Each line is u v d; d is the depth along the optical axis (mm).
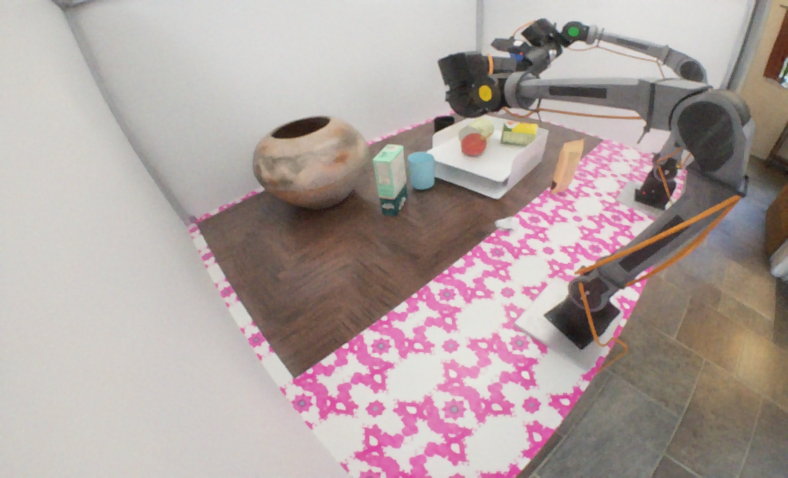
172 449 101
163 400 128
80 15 362
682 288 1439
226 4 561
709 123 171
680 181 806
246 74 706
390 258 644
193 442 121
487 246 651
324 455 321
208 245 723
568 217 706
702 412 902
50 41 217
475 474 319
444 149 874
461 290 566
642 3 662
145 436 92
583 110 1069
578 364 417
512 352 458
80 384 78
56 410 58
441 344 482
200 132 709
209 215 833
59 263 112
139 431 91
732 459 696
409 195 821
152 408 113
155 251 322
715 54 595
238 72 688
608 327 457
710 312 1281
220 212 837
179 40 543
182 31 535
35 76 157
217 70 649
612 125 1015
